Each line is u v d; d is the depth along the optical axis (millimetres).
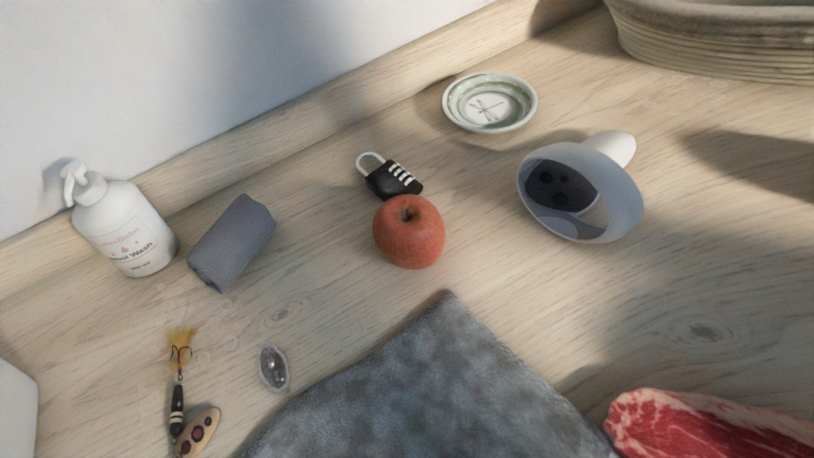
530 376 337
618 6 492
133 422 403
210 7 450
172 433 379
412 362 366
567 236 393
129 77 463
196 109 510
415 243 389
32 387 441
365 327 400
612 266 378
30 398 432
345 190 510
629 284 367
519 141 489
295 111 536
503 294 386
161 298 483
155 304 480
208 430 377
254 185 556
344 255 454
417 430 335
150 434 392
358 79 540
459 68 584
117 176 526
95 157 502
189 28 455
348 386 367
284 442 354
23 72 426
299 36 502
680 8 439
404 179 477
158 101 489
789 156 413
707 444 301
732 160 417
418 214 403
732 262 366
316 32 506
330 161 547
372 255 446
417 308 399
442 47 555
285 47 504
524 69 561
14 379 423
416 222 397
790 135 425
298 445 349
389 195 469
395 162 499
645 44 500
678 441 301
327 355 393
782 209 386
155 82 475
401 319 396
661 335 343
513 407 328
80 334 482
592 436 312
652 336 343
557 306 369
